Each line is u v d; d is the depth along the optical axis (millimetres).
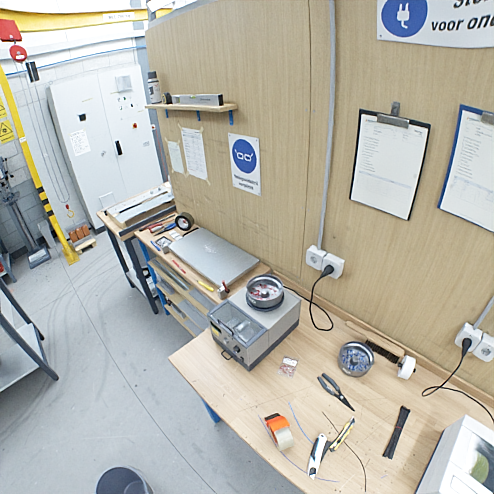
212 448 1476
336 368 1025
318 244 1131
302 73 815
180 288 1752
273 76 900
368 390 930
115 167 3374
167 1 990
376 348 1058
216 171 1446
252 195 1325
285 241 1309
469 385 804
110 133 3121
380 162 771
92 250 3296
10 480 1197
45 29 1885
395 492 608
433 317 876
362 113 734
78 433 1497
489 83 438
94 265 3039
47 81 2640
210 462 1402
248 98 1039
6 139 2582
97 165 3182
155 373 1926
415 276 871
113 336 2211
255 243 1502
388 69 612
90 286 2744
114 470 1148
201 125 1345
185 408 1702
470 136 529
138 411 1676
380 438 772
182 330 2249
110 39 2893
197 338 1190
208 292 1350
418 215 769
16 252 3252
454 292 773
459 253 710
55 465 1286
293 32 744
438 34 458
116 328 2282
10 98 1963
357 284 1096
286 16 721
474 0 390
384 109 689
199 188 1659
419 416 804
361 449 753
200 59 1104
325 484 675
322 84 788
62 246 3432
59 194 3300
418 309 916
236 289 1356
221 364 1079
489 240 614
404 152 699
